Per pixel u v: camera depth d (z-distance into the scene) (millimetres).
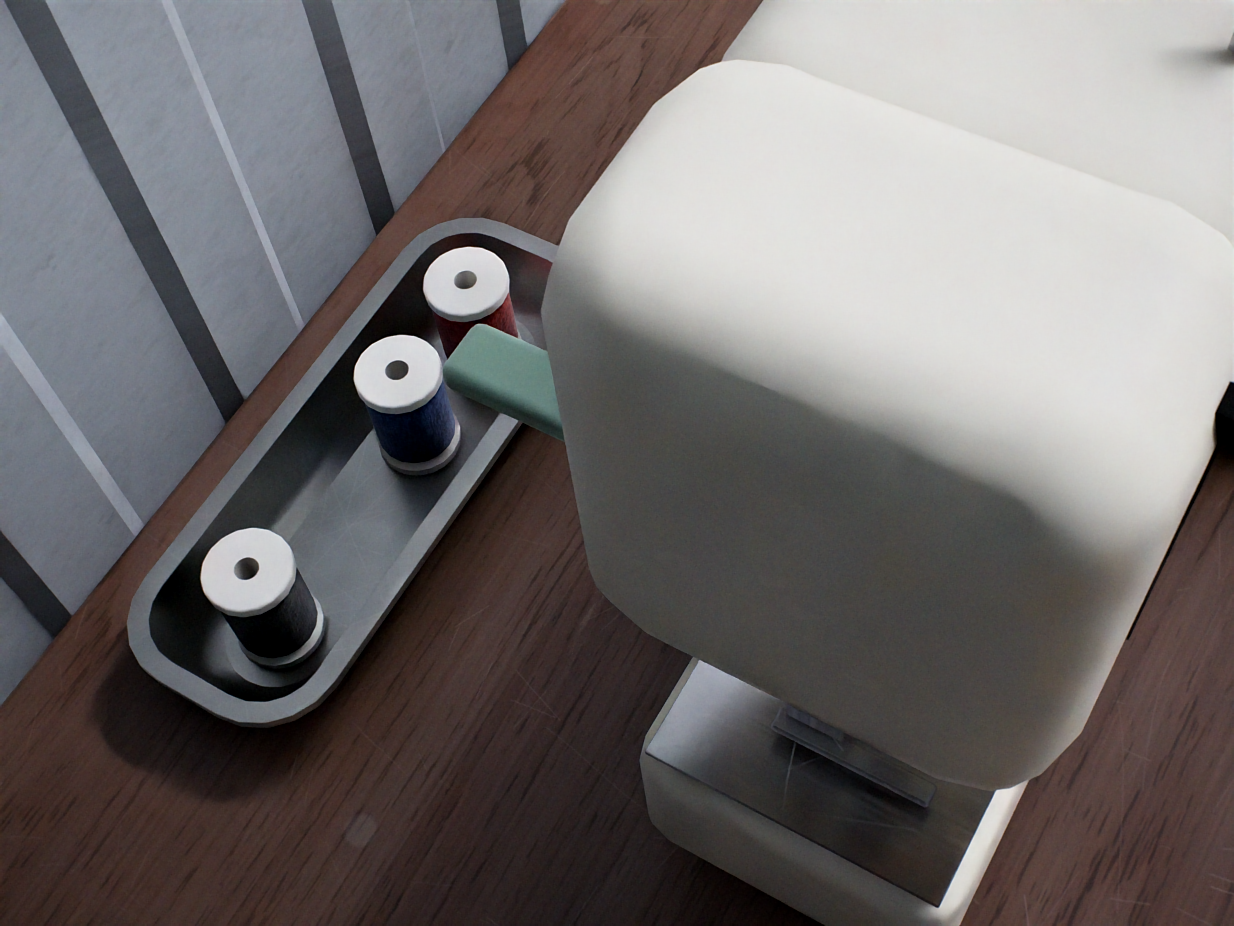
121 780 511
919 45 257
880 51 257
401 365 529
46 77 451
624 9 666
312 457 555
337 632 528
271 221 578
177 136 503
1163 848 471
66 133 468
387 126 609
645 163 249
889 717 289
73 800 509
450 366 340
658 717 417
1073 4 258
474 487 522
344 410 562
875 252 233
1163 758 485
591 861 484
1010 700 263
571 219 252
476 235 575
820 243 235
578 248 245
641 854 484
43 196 470
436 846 491
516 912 479
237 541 497
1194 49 251
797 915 471
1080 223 232
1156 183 241
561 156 628
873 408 225
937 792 394
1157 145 242
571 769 500
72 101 461
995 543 224
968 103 251
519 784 499
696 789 405
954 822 390
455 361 340
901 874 384
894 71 255
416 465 552
